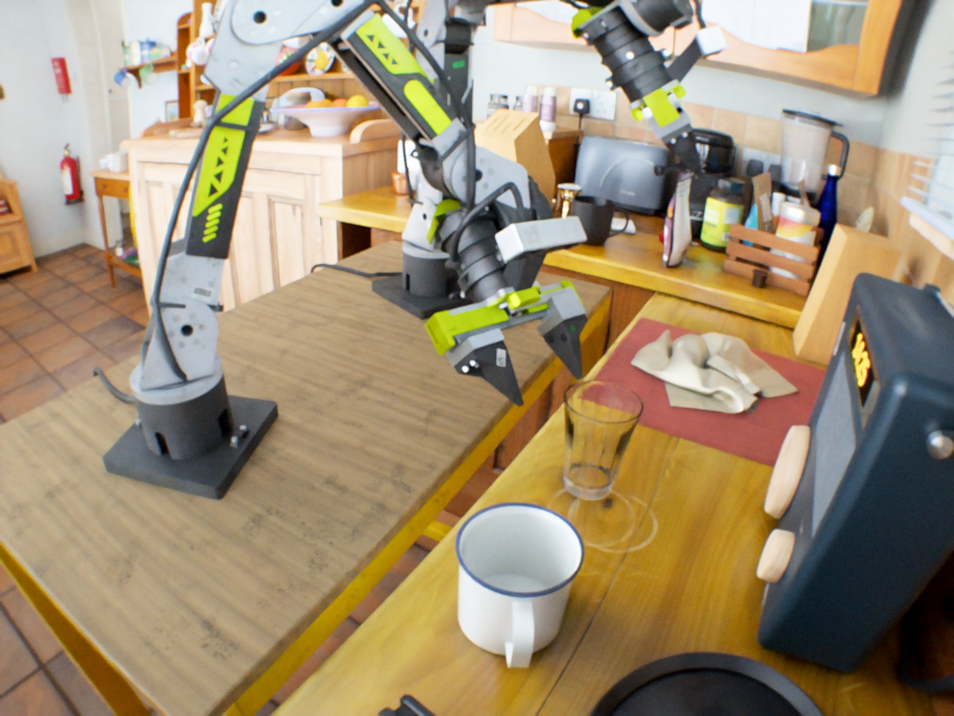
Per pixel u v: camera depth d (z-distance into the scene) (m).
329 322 0.767
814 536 0.306
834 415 0.363
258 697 0.311
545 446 0.591
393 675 0.338
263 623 0.334
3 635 1.027
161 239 2.193
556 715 0.315
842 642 0.306
